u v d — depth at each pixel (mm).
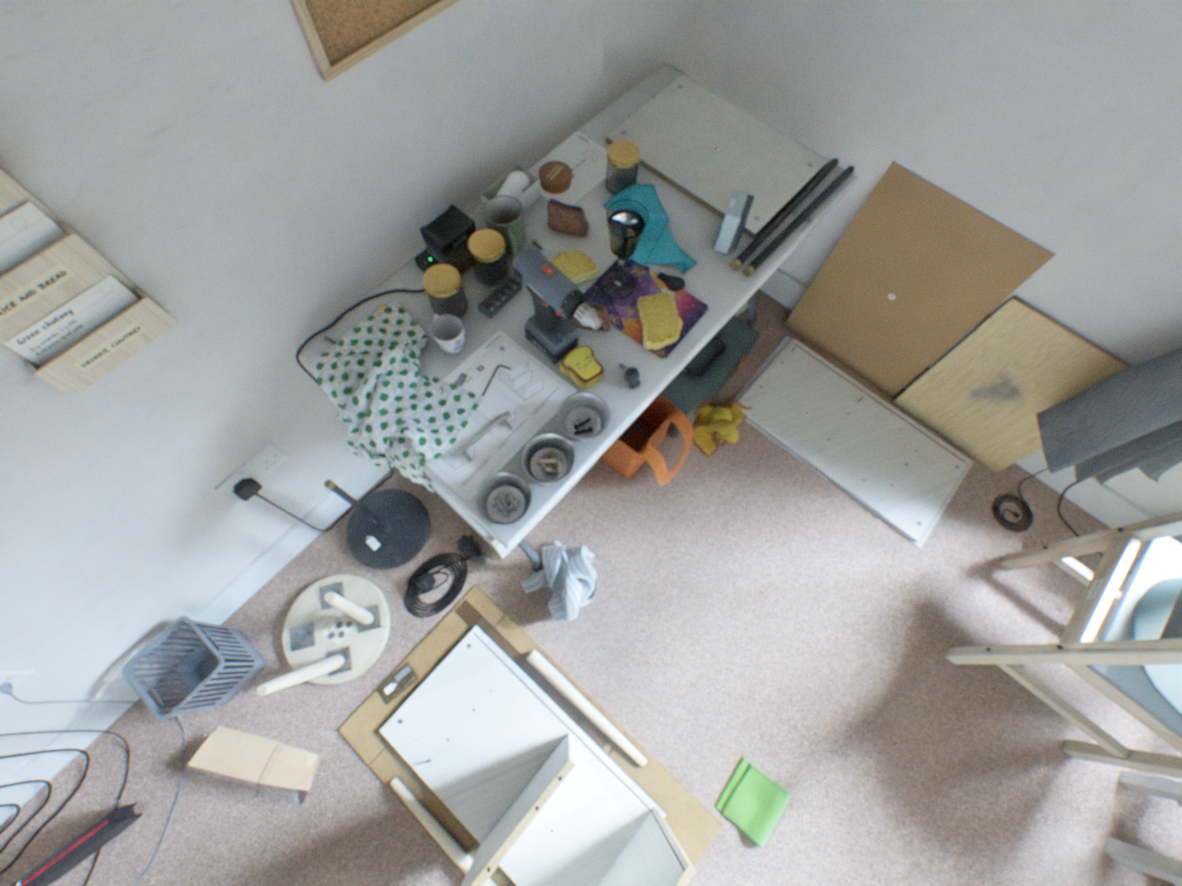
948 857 1408
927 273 1548
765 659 1574
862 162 1481
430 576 1598
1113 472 1421
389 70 903
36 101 608
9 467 843
